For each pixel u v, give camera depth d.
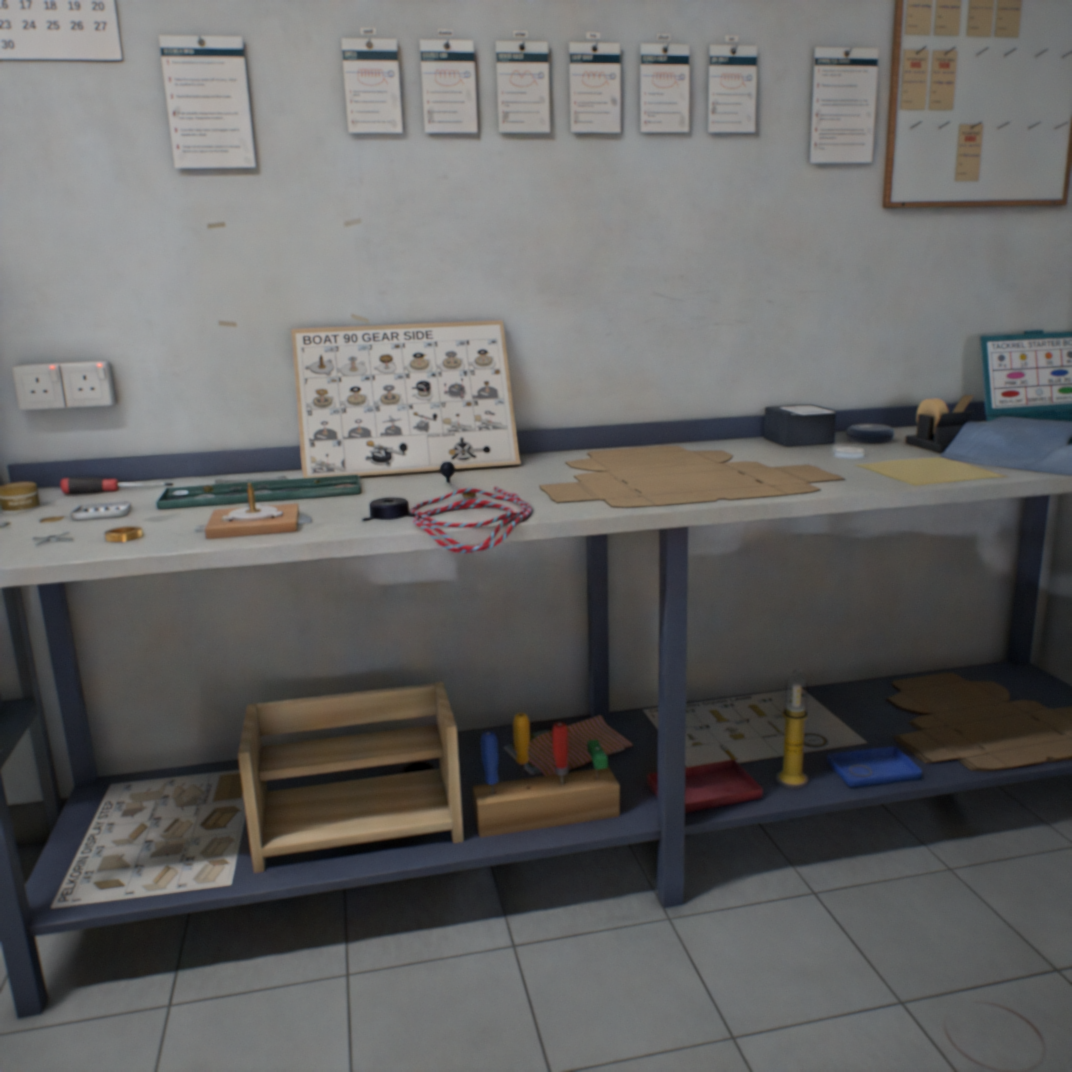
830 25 2.019
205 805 1.935
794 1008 1.574
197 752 2.135
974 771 1.975
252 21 1.786
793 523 2.310
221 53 1.779
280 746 1.859
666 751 1.738
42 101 1.746
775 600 2.355
